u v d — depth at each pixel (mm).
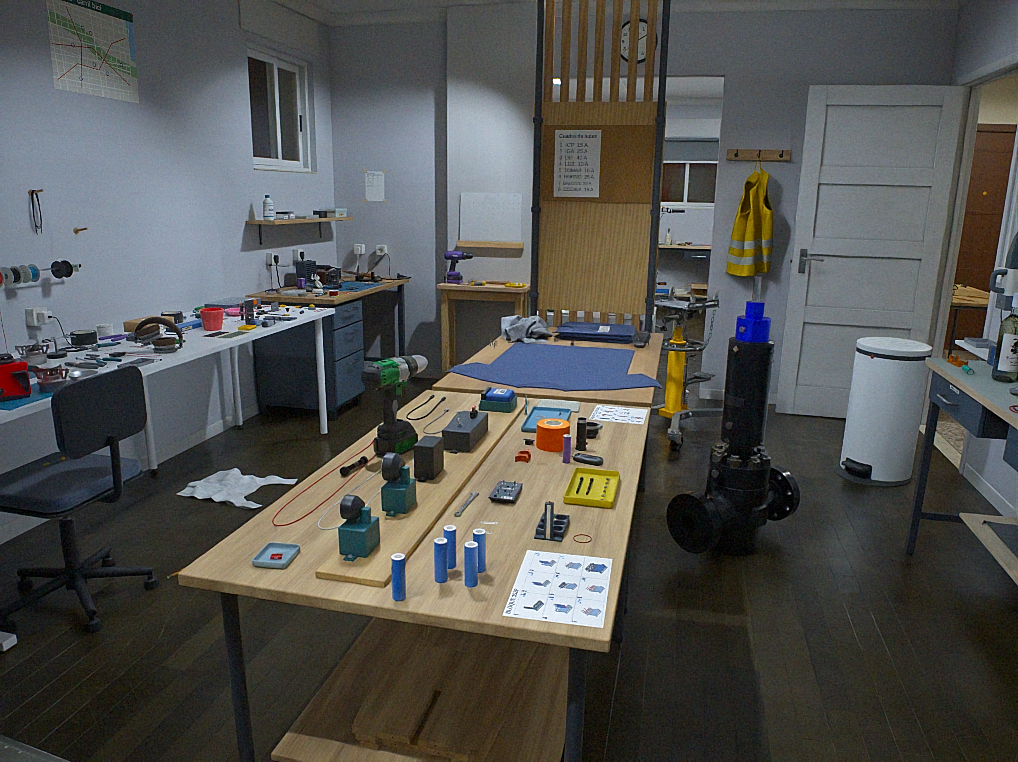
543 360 2701
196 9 3695
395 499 1360
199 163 3833
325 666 2125
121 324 3374
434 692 1449
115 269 3310
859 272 4423
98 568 2441
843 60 4379
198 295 3917
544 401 2158
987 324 3523
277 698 1982
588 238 3368
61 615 2339
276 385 4461
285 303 4309
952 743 1832
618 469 1640
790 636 2306
